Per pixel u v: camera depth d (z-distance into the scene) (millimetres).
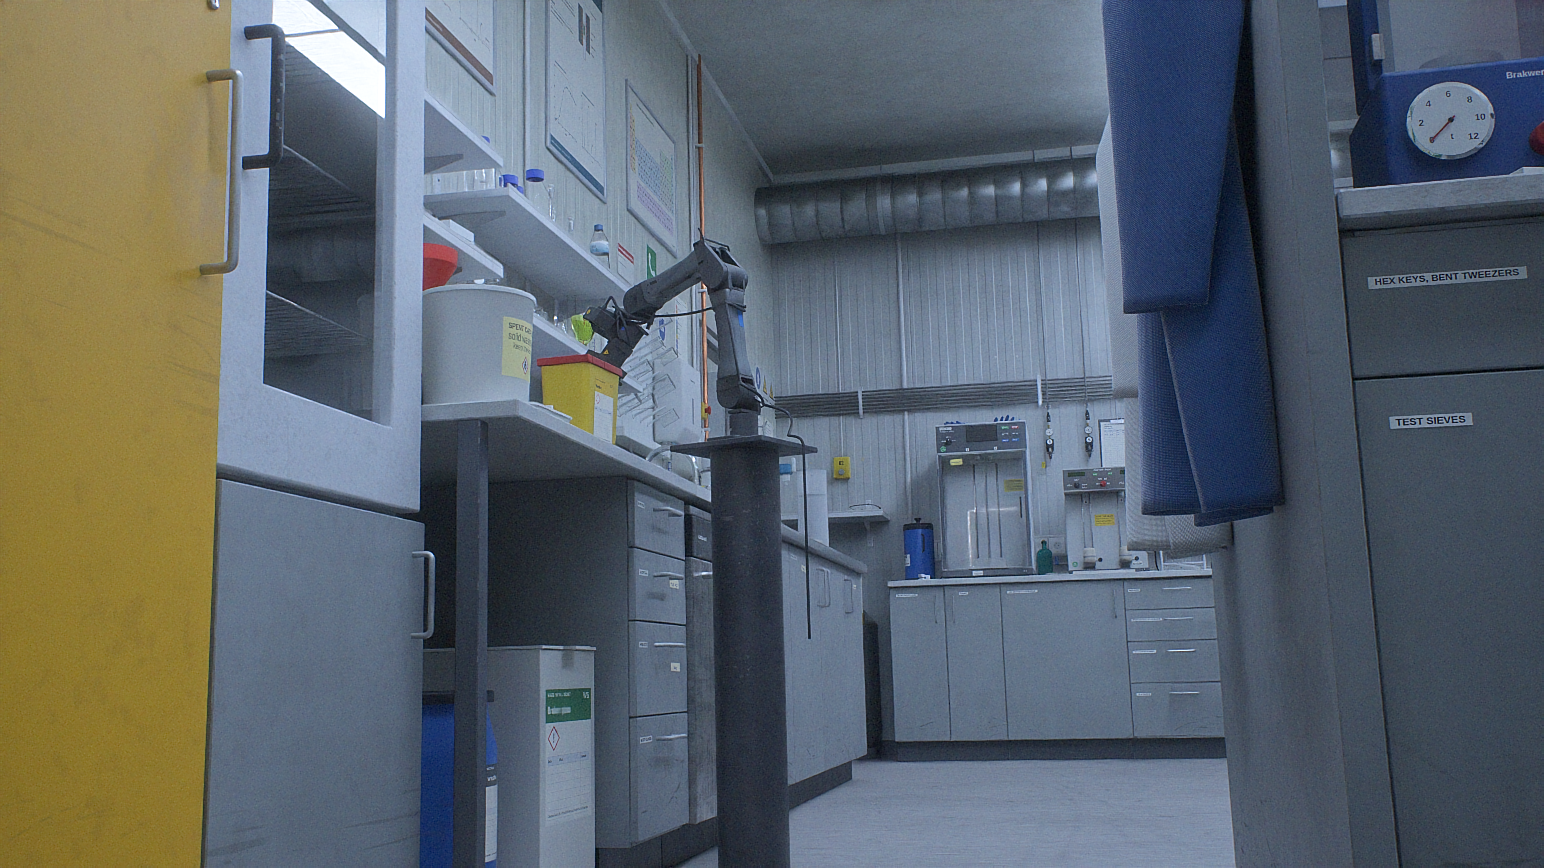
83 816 1567
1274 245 1632
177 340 1779
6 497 1481
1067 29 6907
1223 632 2461
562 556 3191
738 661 3008
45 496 1537
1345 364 1452
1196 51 1743
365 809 2171
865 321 8573
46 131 1573
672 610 3425
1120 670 7291
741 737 2982
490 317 2510
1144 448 1788
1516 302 1459
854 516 8066
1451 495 1443
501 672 2810
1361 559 1421
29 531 1511
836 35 6902
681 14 6643
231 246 1830
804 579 5127
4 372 1489
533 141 4824
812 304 8654
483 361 2497
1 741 1456
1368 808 1386
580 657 2997
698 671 3559
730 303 3185
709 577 3644
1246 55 1771
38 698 1510
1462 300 1469
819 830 4288
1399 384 1469
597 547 3178
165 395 1749
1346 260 1497
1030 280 8414
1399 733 1419
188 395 1794
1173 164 1733
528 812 2755
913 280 8553
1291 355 1557
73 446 1584
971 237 8523
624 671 3123
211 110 1882
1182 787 5513
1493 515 1433
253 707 1895
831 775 5842
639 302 3357
